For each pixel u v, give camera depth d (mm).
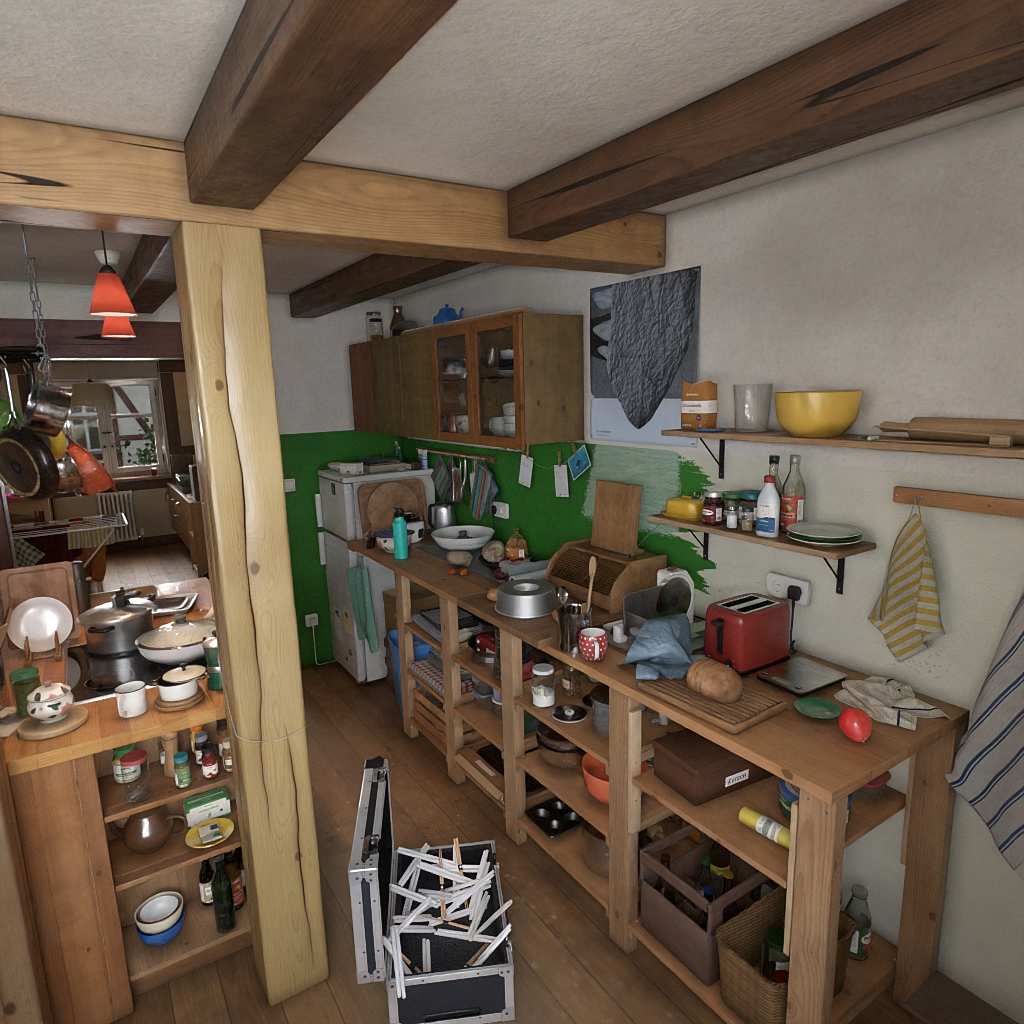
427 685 3283
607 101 1429
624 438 2758
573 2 1053
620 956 2161
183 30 1100
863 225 1848
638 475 2719
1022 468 1606
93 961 1931
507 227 2080
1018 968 1749
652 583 2597
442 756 3366
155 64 1210
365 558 4056
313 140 1223
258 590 1827
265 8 940
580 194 1778
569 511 3138
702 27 1139
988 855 1777
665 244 2444
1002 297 1596
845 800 1474
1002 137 1557
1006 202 1566
